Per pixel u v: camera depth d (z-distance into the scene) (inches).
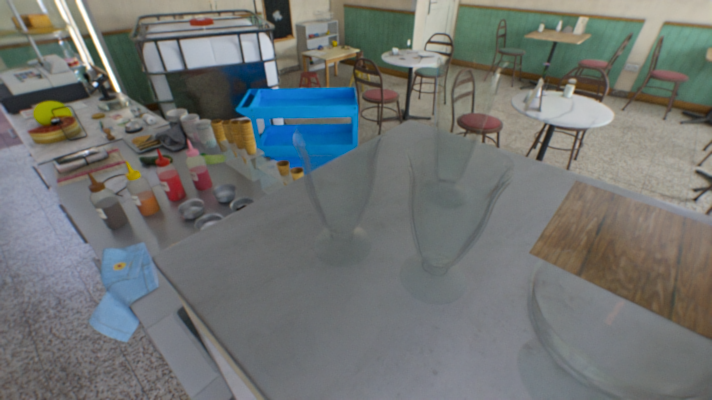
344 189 19.66
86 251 89.72
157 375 63.19
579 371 11.06
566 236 16.28
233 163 57.64
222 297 13.52
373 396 10.47
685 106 166.90
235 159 58.76
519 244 15.88
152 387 61.45
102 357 66.07
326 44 236.91
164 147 62.55
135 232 43.44
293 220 17.40
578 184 19.92
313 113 89.55
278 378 10.93
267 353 11.61
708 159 127.73
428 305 13.16
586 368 11.14
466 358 11.43
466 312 12.90
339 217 17.58
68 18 108.08
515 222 17.18
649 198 18.79
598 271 14.49
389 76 215.75
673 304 13.11
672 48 160.82
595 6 173.02
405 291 13.71
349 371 11.10
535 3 189.68
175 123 63.89
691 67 159.58
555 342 11.89
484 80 205.81
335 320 12.64
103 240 42.26
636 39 168.27
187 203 46.32
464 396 10.46
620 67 177.04
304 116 89.98
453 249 15.64
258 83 107.03
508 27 203.93
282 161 46.99
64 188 51.72
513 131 148.54
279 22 202.76
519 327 12.37
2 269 84.76
